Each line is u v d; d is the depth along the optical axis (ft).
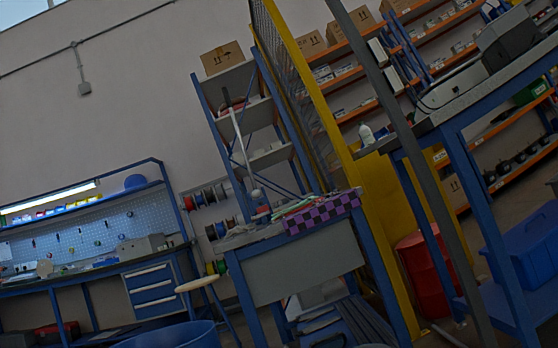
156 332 4.164
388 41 12.204
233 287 10.795
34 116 15.778
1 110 16.404
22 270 12.902
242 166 8.184
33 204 12.727
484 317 2.408
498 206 7.257
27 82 16.575
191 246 11.816
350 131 11.688
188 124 13.676
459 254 2.807
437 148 9.776
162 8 15.983
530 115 9.390
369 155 6.474
